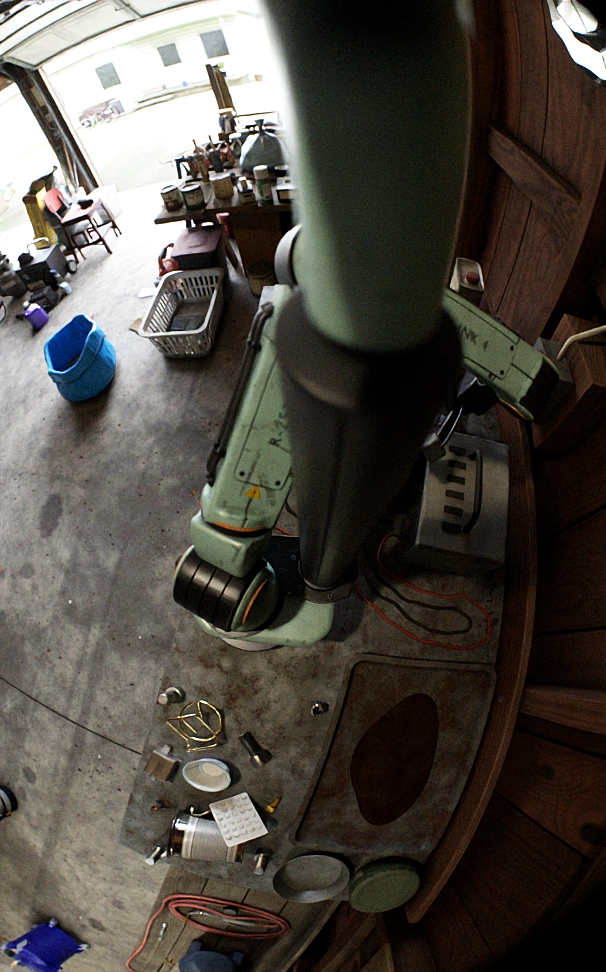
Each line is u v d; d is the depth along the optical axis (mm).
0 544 1906
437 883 187
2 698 1474
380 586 545
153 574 1595
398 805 349
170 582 1558
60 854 982
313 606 401
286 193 1422
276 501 270
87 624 1563
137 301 2531
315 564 271
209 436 1837
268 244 2067
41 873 907
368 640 512
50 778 1222
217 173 1555
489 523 414
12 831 1068
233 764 470
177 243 2099
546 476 508
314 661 522
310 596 401
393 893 218
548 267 445
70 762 1253
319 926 369
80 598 1632
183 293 2272
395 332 64
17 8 744
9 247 4195
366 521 151
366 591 549
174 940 442
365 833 338
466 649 444
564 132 212
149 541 1673
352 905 226
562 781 171
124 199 3716
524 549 425
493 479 437
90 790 1168
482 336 204
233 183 1698
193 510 1683
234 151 2002
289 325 89
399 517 519
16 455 2177
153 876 880
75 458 2018
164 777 459
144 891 829
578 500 387
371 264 52
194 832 362
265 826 396
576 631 324
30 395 2401
